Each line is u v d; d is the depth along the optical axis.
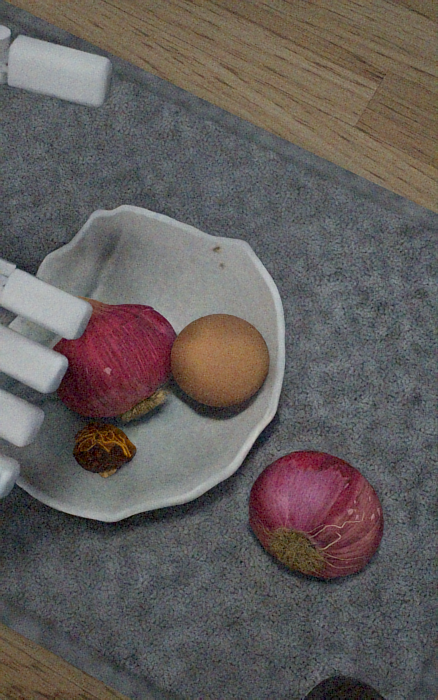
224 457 0.477
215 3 0.591
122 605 0.496
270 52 0.582
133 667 0.488
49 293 0.331
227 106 0.573
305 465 0.458
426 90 0.573
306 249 0.544
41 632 0.493
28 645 0.496
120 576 0.500
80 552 0.503
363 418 0.519
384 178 0.559
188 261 0.508
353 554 0.453
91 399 0.456
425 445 0.515
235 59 0.581
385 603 0.494
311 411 0.521
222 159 0.559
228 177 0.556
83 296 0.508
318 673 0.486
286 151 0.560
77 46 0.580
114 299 0.516
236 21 0.587
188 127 0.565
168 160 0.560
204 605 0.495
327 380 0.525
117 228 0.499
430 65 0.578
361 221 0.548
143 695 0.485
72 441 0.500
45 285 0.333
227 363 0.443
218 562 0.501
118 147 0.562
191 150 0.561
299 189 0.554
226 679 0.486
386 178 0.559
